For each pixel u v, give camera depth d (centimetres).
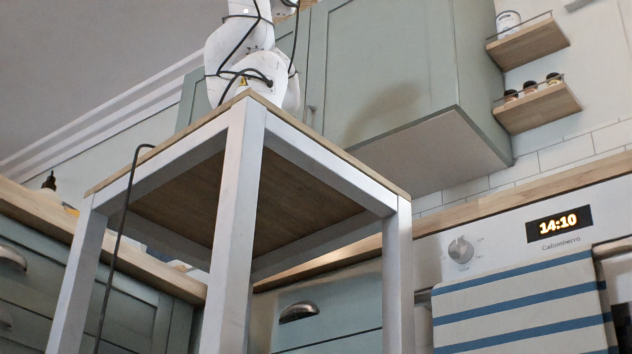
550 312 106.1
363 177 121.5
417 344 126.3
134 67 340.9
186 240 142.7
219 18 312.9
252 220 98.2
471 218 131.5
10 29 323.3
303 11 248.7
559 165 199.5
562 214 120.5
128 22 316.9
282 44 248.9
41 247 140.0
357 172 120.8
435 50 200.3
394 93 203.8
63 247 144.0
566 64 213.3
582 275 105.7
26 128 383.8
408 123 194.3
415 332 127.7
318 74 227.6
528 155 207.1
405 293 118.5
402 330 114.5
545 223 121.6
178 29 319.3
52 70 344.9
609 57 205.3
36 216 136.6
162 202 132.7
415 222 139.0
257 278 149.2
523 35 212.6
